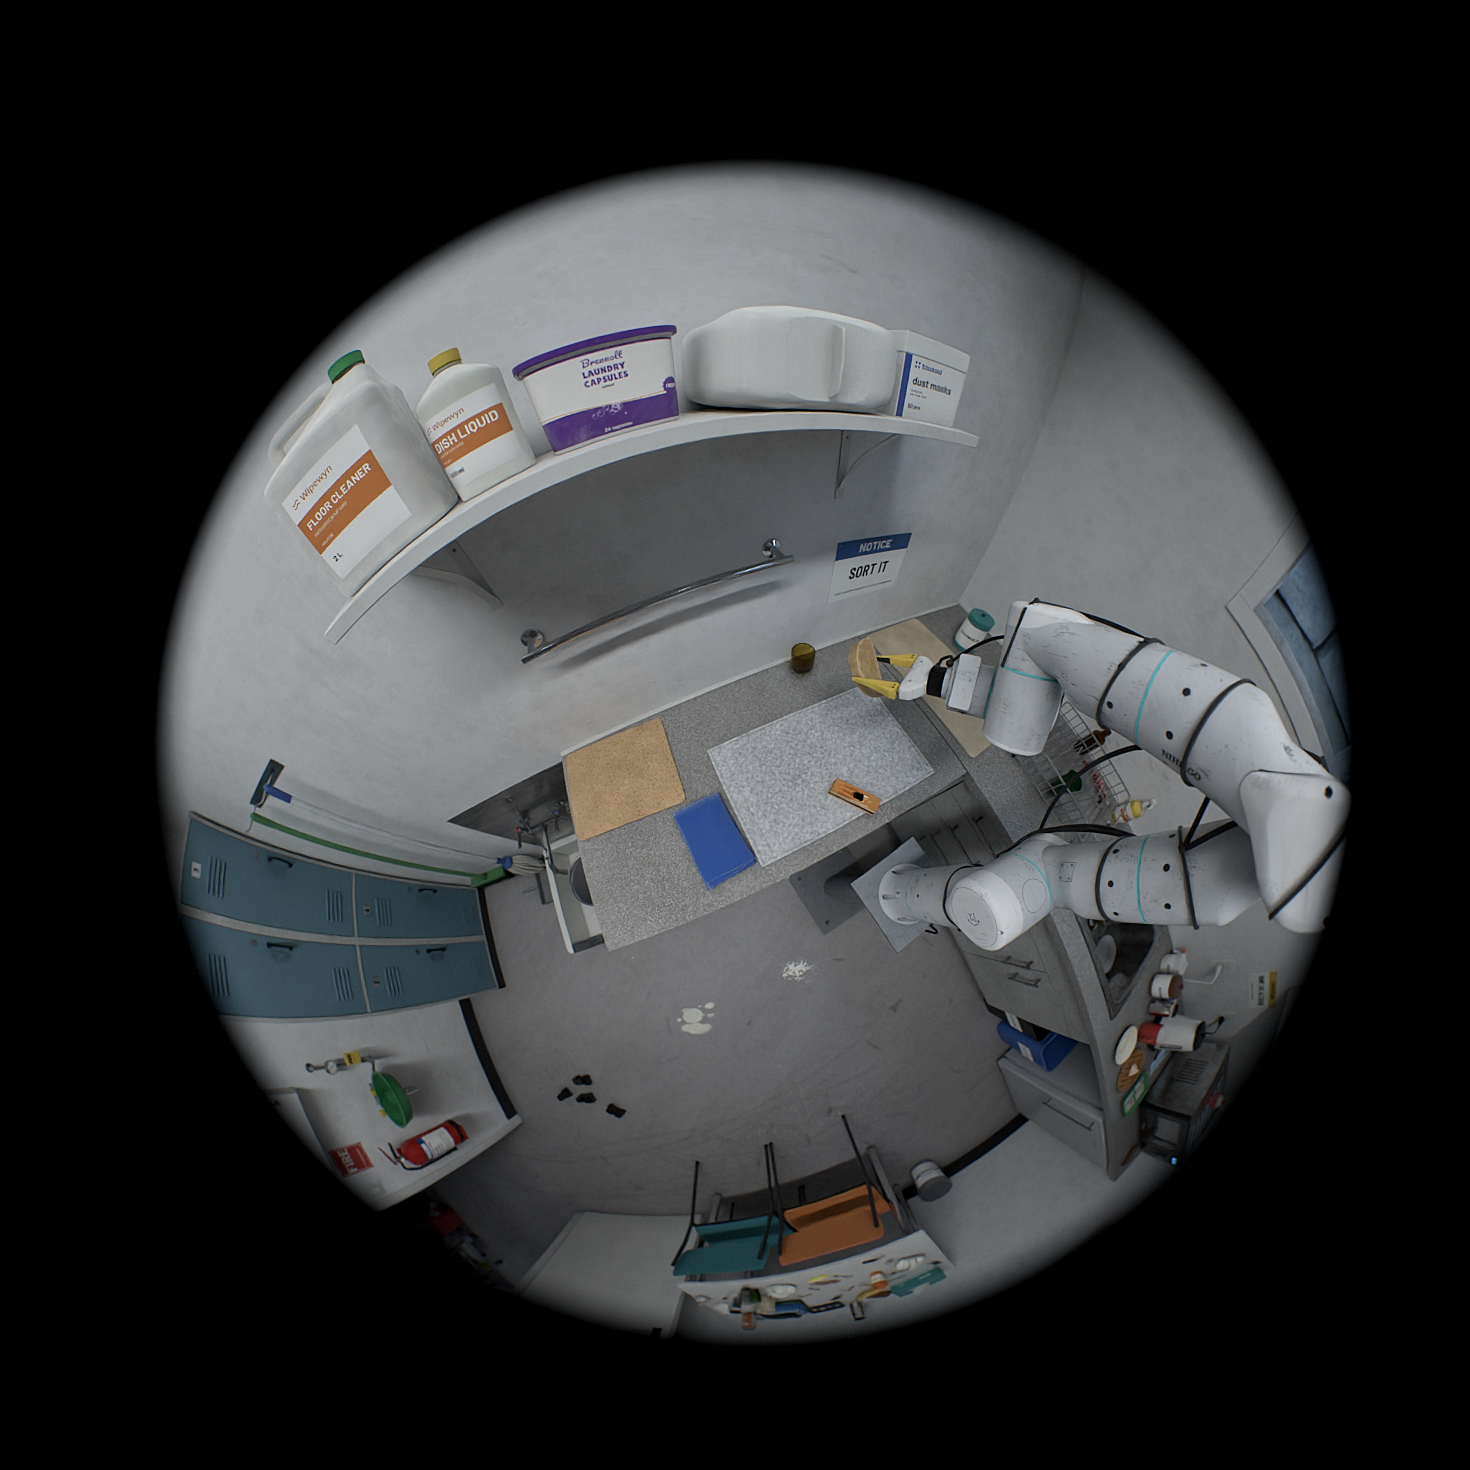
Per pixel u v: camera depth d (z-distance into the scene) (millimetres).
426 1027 730
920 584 904
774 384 182
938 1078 929
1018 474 538
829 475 473
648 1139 833
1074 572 577
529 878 1529
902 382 210
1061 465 406
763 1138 853
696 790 789
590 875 698
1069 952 502
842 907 1408
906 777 769
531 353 124
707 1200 597
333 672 259
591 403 168
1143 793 560
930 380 204
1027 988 711
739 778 794
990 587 919
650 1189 620
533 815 1080
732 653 846
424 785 632
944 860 1026
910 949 1290
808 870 1502
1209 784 75
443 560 296
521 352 116
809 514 546
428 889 1017
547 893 1488
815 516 555
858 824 727
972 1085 860
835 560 687
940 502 603
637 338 122
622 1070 1047
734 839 710
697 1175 666
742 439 364
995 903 291
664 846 727
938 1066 965
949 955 1248
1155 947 401
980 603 1000
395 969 617
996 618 962
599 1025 1164
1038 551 660
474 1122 516
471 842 1010
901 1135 777
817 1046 1106
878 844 1548
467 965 1035
